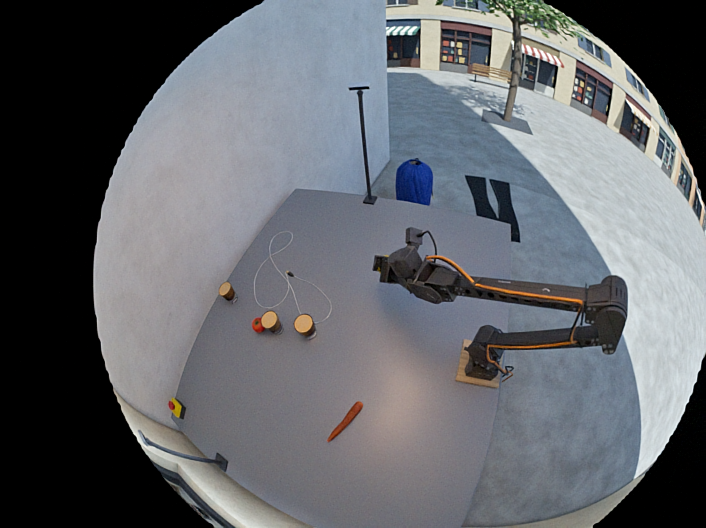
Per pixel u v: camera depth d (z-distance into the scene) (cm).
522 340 54.3
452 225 116.2
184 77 28.7
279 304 92.2
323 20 81.2
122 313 38.8
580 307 33.6
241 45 46.7
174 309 72.6
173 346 71.9
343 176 201.9
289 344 83.0
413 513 50.3
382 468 60.0
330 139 163.0
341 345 83.4
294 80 99.4
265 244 111.0
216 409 65.2
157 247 58.4
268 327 77.8
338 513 49.0
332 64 121.7
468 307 91.7
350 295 94.8
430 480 57.5
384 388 75.2
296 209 125.1
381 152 268.3
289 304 92.3
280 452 60.2
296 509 47.6
